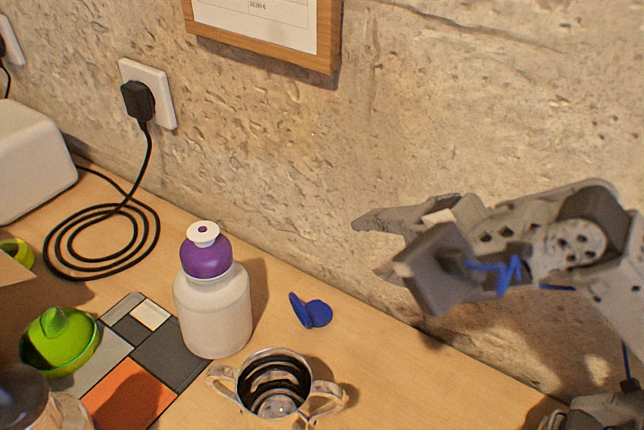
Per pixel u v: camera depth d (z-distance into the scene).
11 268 0.488
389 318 0.599
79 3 0.594
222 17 0.451
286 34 0.421
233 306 0.501
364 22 0.395
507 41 0.340
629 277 0.230
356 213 0.535
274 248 0.667
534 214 0.268
